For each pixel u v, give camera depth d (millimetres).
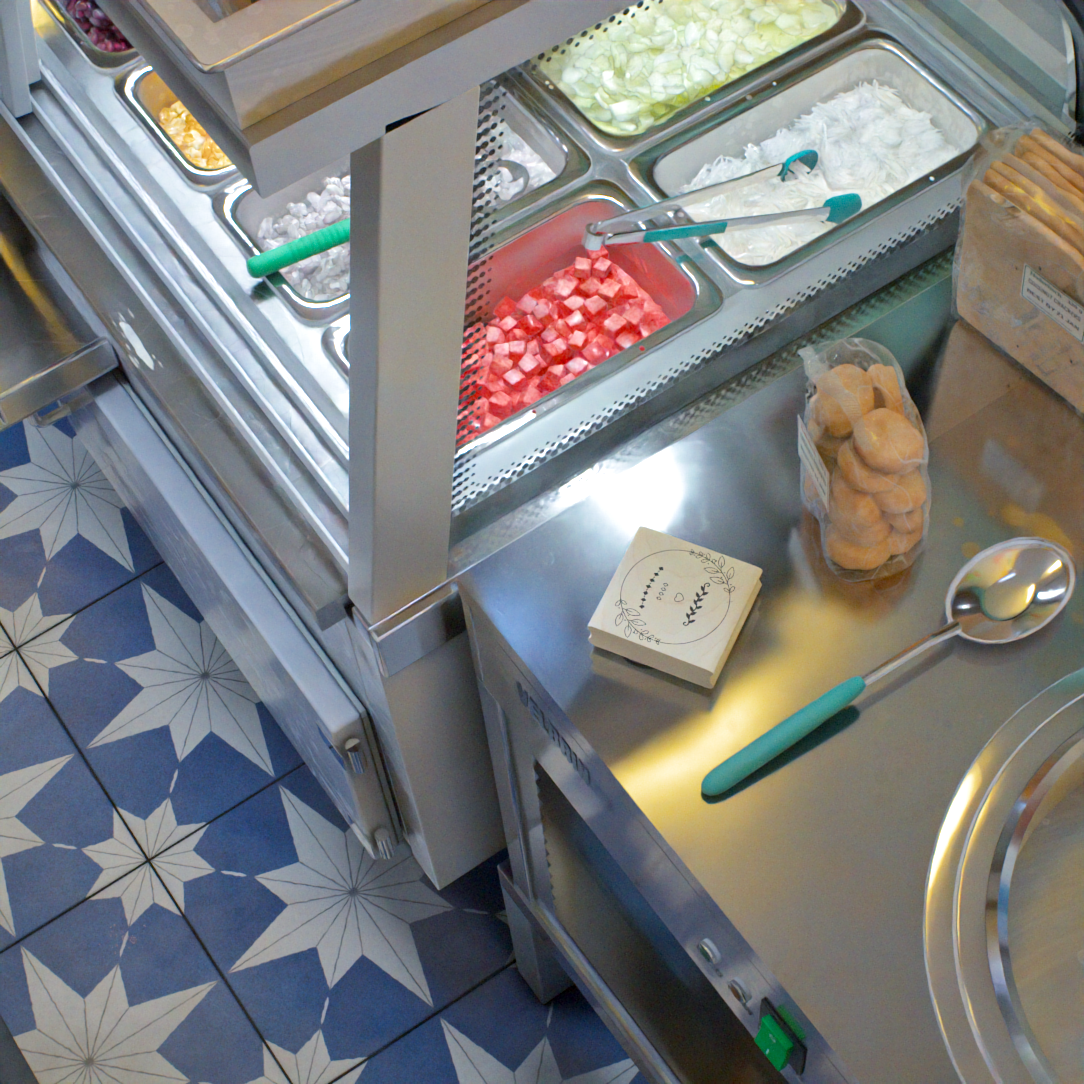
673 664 1168
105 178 1495
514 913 1725
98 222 1471
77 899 1960
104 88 1610
